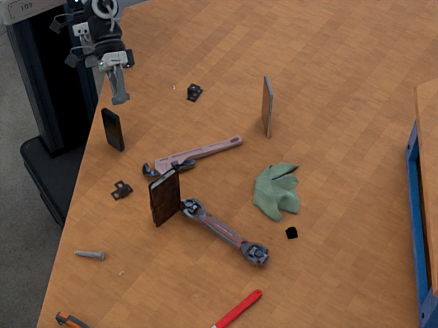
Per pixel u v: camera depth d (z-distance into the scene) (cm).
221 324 149.2
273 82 194.0
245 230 164.8
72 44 226.0
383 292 155.1
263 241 163.0
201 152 176.4
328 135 182.5
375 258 160.3
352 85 193.4
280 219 164.9
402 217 167.1
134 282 156.5
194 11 212.0
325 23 208.8
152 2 214.5
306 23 208.8
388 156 178.3
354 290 155.4
